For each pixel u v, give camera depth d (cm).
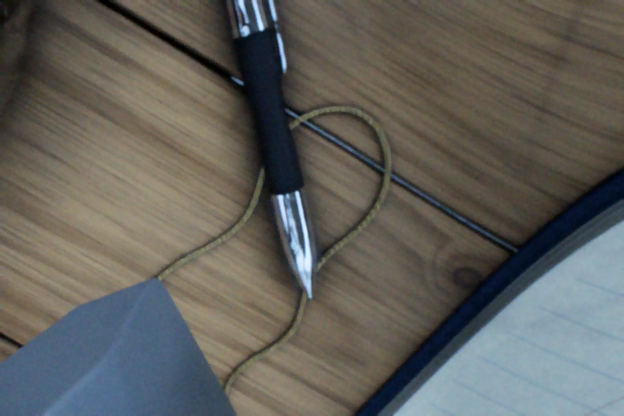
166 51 20.2
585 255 19.6
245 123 20.7
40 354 6.2
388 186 20.7
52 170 22.7
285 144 19.7
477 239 20.8
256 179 21.4
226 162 21.4
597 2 17.8
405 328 22.7
